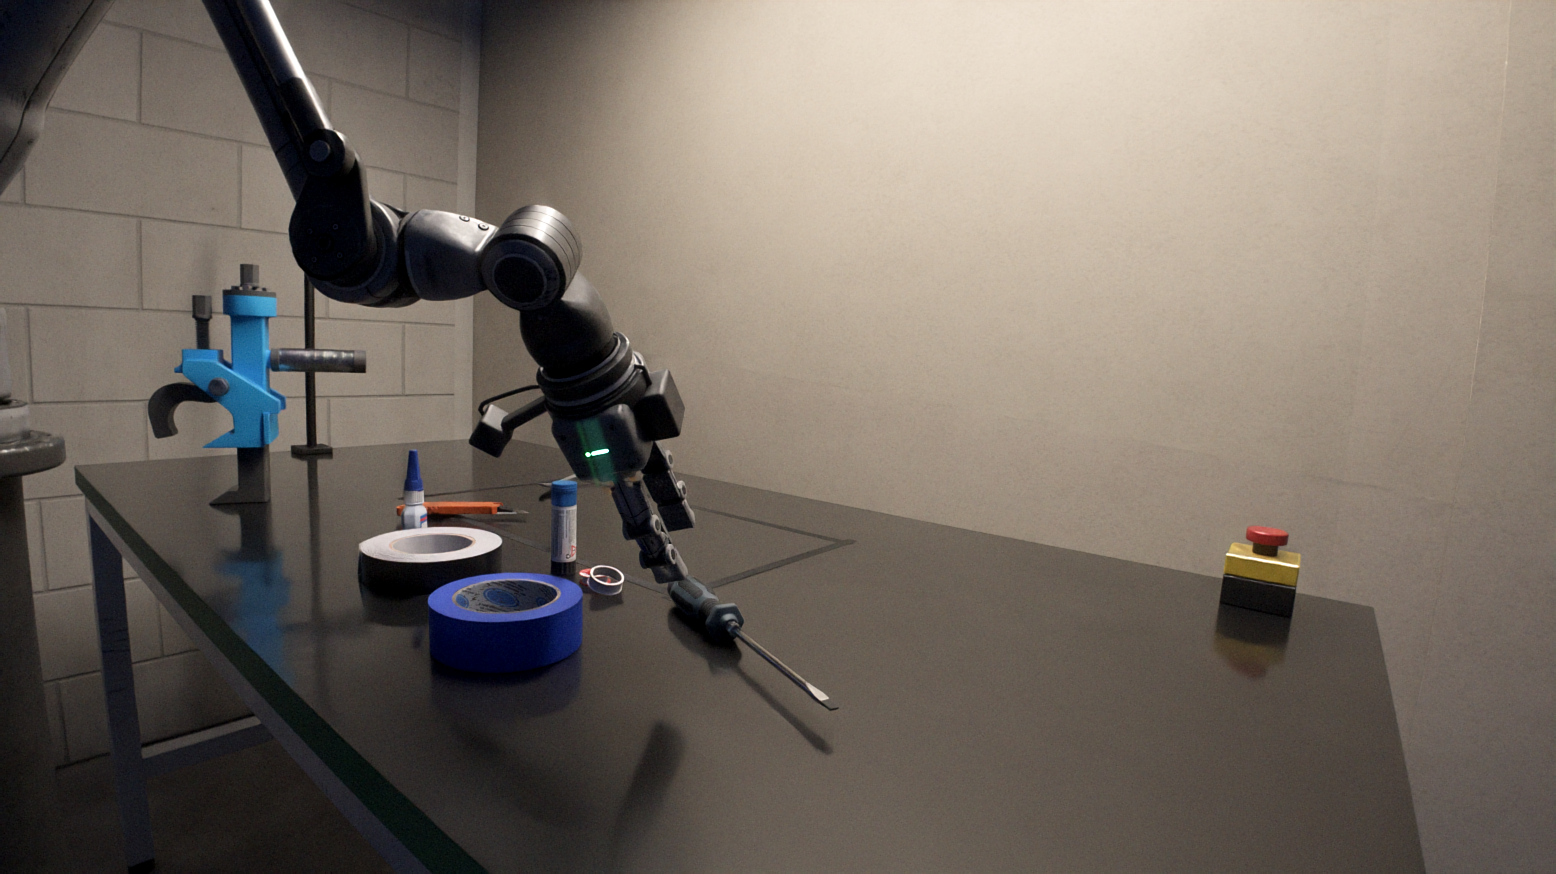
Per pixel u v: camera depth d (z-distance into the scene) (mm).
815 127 1333
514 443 1666
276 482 1097
